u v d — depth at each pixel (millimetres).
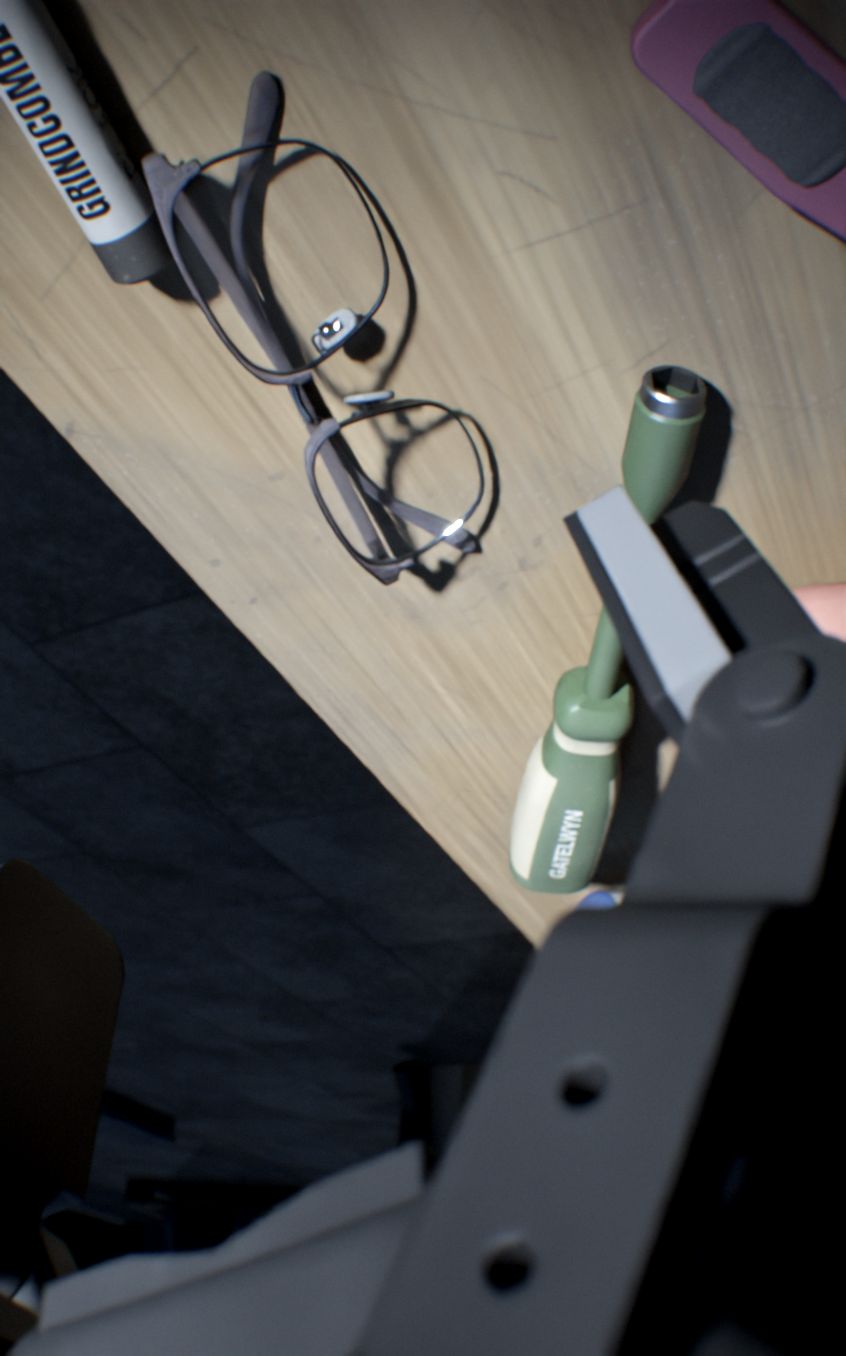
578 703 332
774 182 200
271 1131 4241
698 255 225
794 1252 63
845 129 188
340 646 351
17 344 260
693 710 71
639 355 249
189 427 280
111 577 1494
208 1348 56
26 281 244
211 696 1713
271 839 2096
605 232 223
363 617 338
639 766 394
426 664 355
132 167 211
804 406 255
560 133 205
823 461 268
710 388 254
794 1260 63
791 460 270
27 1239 97
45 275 242
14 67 183
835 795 59
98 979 128
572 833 373
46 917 125
